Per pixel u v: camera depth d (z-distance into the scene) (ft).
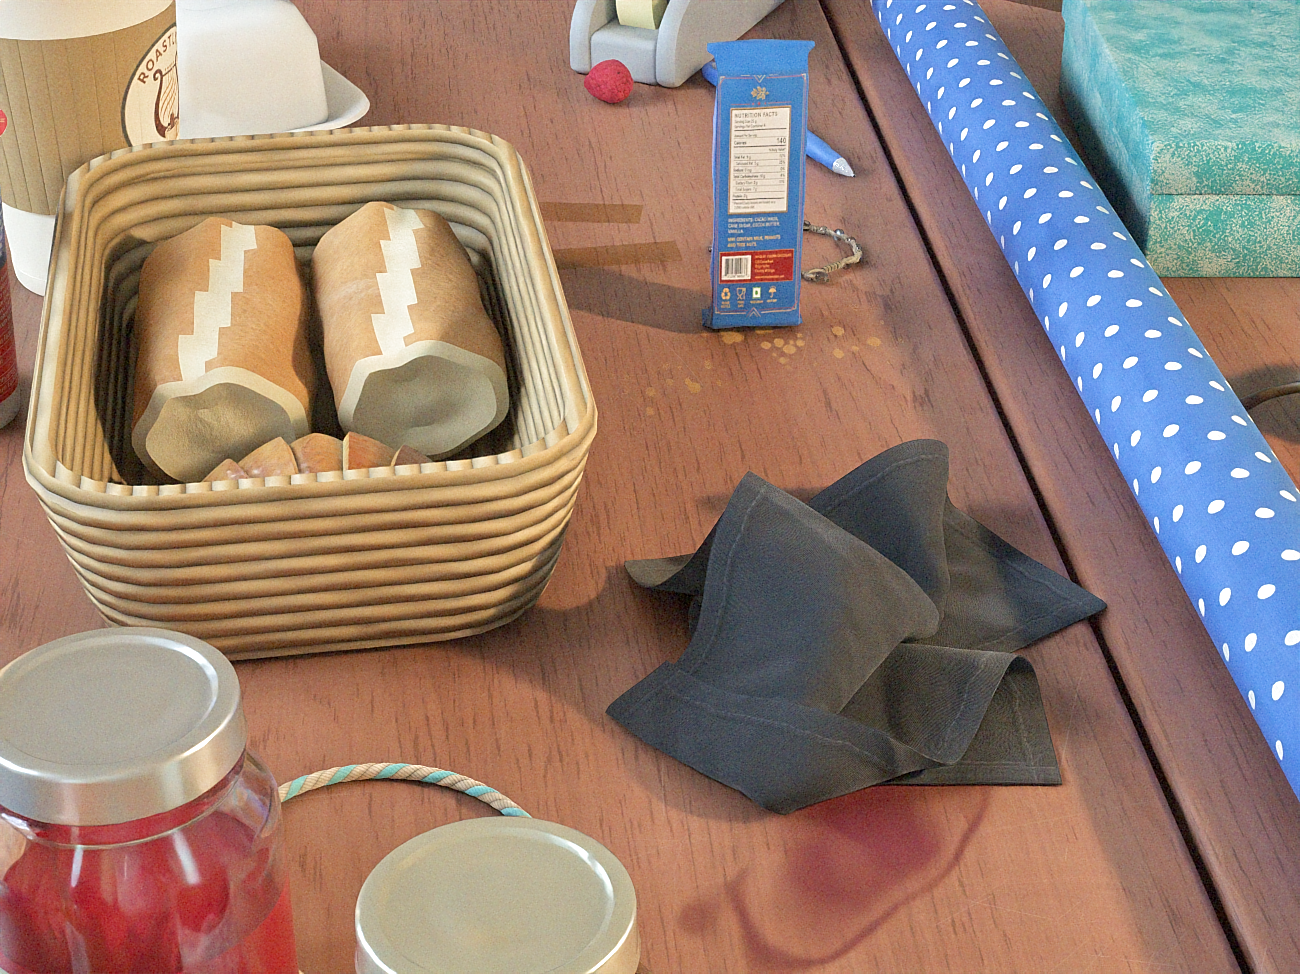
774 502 2.320
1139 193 3.183
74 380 2.543
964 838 2.169
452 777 2.231
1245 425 2.553
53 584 2.546
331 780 2.238
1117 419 2.655
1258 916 2.079
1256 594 2.292
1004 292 3.138
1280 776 2.250
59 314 2.573
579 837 1.662
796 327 3.052
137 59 2.979
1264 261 3.170
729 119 2.862
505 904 1.605
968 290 3.142
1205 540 2.401
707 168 3.494
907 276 3.179
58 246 2.722
